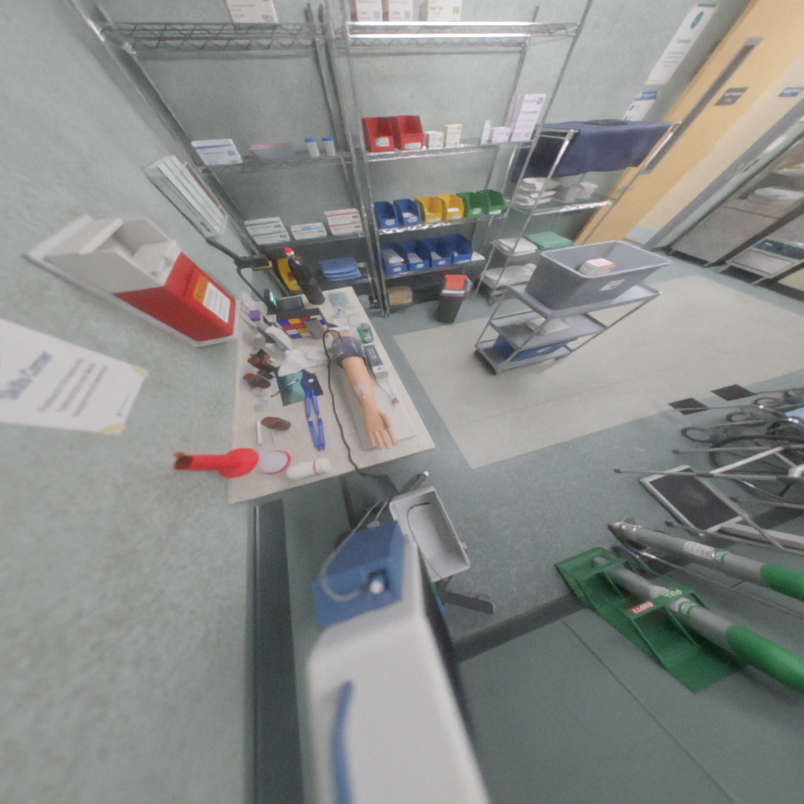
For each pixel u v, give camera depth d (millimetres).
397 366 1973
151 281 439
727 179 2306
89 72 681
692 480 1296
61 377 331
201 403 564
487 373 1895
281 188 1426
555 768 544
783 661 546
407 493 756
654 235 2962
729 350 1980
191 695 323
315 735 181
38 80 502
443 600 943
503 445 1507
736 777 464
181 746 294
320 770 172
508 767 568
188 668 332
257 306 1143
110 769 239
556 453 1464
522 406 1688
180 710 306
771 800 429
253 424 713
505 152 1567
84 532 290
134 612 303
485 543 1183
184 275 532
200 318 550
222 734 338
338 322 1042
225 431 603
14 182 377
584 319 1561
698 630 690
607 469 1394
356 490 1360
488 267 2577
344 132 1270
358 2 794
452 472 1409
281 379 836
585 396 1727
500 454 1470
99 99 674
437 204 1545
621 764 522
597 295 1081
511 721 656
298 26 945
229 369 735
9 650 215
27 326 319
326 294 1195
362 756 174
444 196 1622
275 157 1090
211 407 590
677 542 940
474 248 2272
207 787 301
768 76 1511
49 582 251
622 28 1185
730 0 1194
